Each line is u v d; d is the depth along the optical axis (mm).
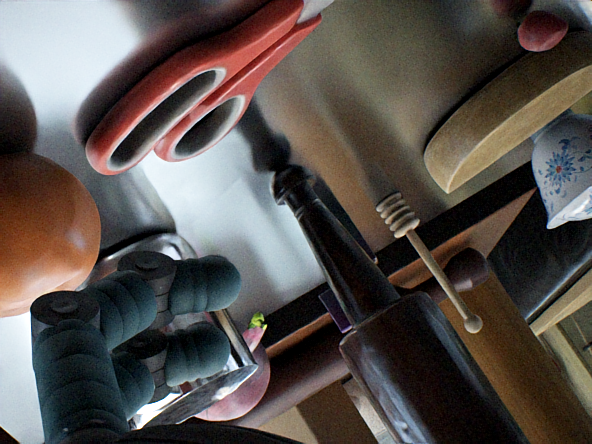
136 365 220
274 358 991
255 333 693
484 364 1036
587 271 1316
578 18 614
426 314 505
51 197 367
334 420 1068
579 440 998
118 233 522
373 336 505
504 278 1483
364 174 656
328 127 547
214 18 384
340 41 460
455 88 604
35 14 323
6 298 368
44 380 190
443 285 715
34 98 367
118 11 346
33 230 360
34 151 401
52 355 194
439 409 486
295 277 796
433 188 786
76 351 193
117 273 221
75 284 385
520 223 1348
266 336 938
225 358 229
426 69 549
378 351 502
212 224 585
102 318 209
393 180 705
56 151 410
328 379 975
